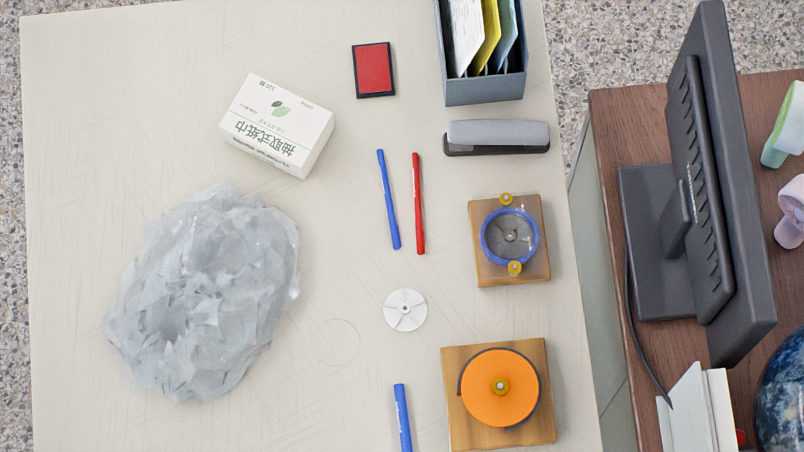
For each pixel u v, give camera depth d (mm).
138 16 2244
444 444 2060
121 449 2068
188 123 2196
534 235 2110
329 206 2157
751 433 2066
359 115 2194
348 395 2081
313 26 2233
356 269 2130
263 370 2094
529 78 2204
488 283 2101
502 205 2108
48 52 2231
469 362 2030
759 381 1925
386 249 2137
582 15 3051
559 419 2066
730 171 1793
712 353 1976
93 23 2242
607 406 2383
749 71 3010
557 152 2172
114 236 2151
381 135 2184
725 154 1800
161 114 2200
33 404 2087
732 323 1843
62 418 2081
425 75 2208
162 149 2186
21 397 2861
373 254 2136
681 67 1989
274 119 2131
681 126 1947
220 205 2160
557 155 2171
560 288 2117
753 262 1761
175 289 2128
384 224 2148
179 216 2157
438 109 2194
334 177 2168
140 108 2204
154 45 2230
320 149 2166
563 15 3052
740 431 2026
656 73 3013
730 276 1799
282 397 2083
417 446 2060
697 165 1874
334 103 2199
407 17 2234
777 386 1875
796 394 1850
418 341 2100
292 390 2085
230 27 2236
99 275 2136
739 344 1838
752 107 2195
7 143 3001
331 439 2065
